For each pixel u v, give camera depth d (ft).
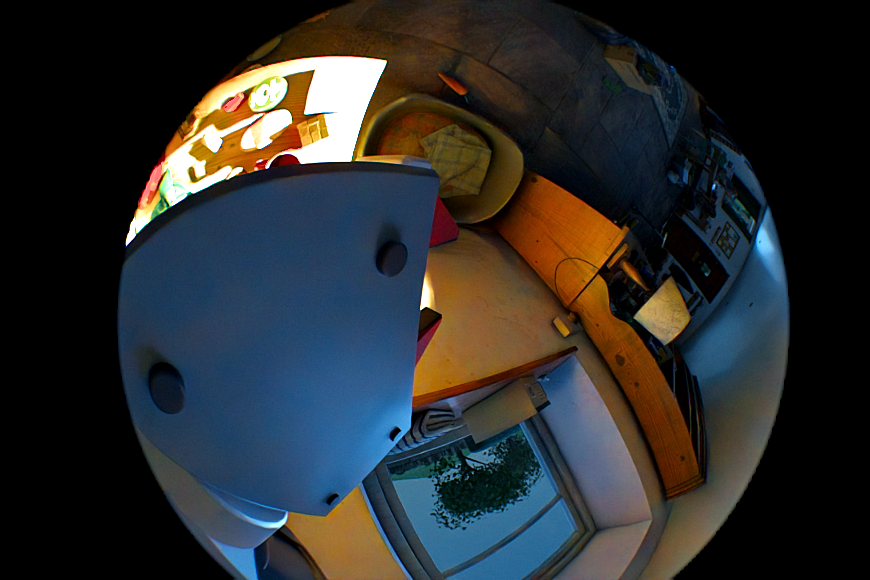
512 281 2.992
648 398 1.892
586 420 2.233
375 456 0.225
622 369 2.281
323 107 0.618
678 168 3.726
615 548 0.920
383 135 2.162
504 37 0.904
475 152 2.796
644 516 1.059
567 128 2.880
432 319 0.385
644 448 1.756
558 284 3.106
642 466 1.529
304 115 0.636
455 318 2.004
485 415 1.915
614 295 3.927
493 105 2.298
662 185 5.253
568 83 1.796
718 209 4.132
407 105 1.825
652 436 1.727
